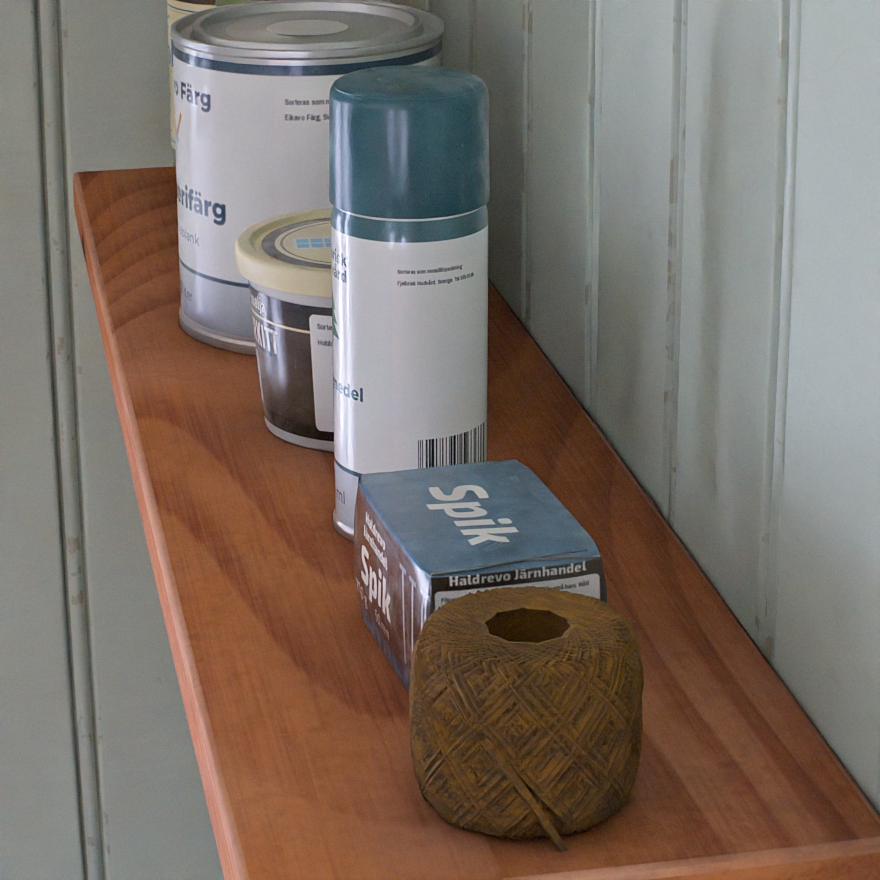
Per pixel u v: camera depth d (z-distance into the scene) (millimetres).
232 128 994
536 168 1020
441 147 790
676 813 666
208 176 1009
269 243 924
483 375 831
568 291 982
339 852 648
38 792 1497
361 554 772
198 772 1512
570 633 654
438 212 796
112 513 1447
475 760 644
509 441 929
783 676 745
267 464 908
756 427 756
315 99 983
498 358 1017
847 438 677
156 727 1497
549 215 1004
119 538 1452
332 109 801
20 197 1374
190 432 939
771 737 707
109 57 1358
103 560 1455
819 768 689
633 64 865
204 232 1019
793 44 698
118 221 1211
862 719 678
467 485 766
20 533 1440
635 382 893
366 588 770
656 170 847
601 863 642
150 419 952
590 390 959
